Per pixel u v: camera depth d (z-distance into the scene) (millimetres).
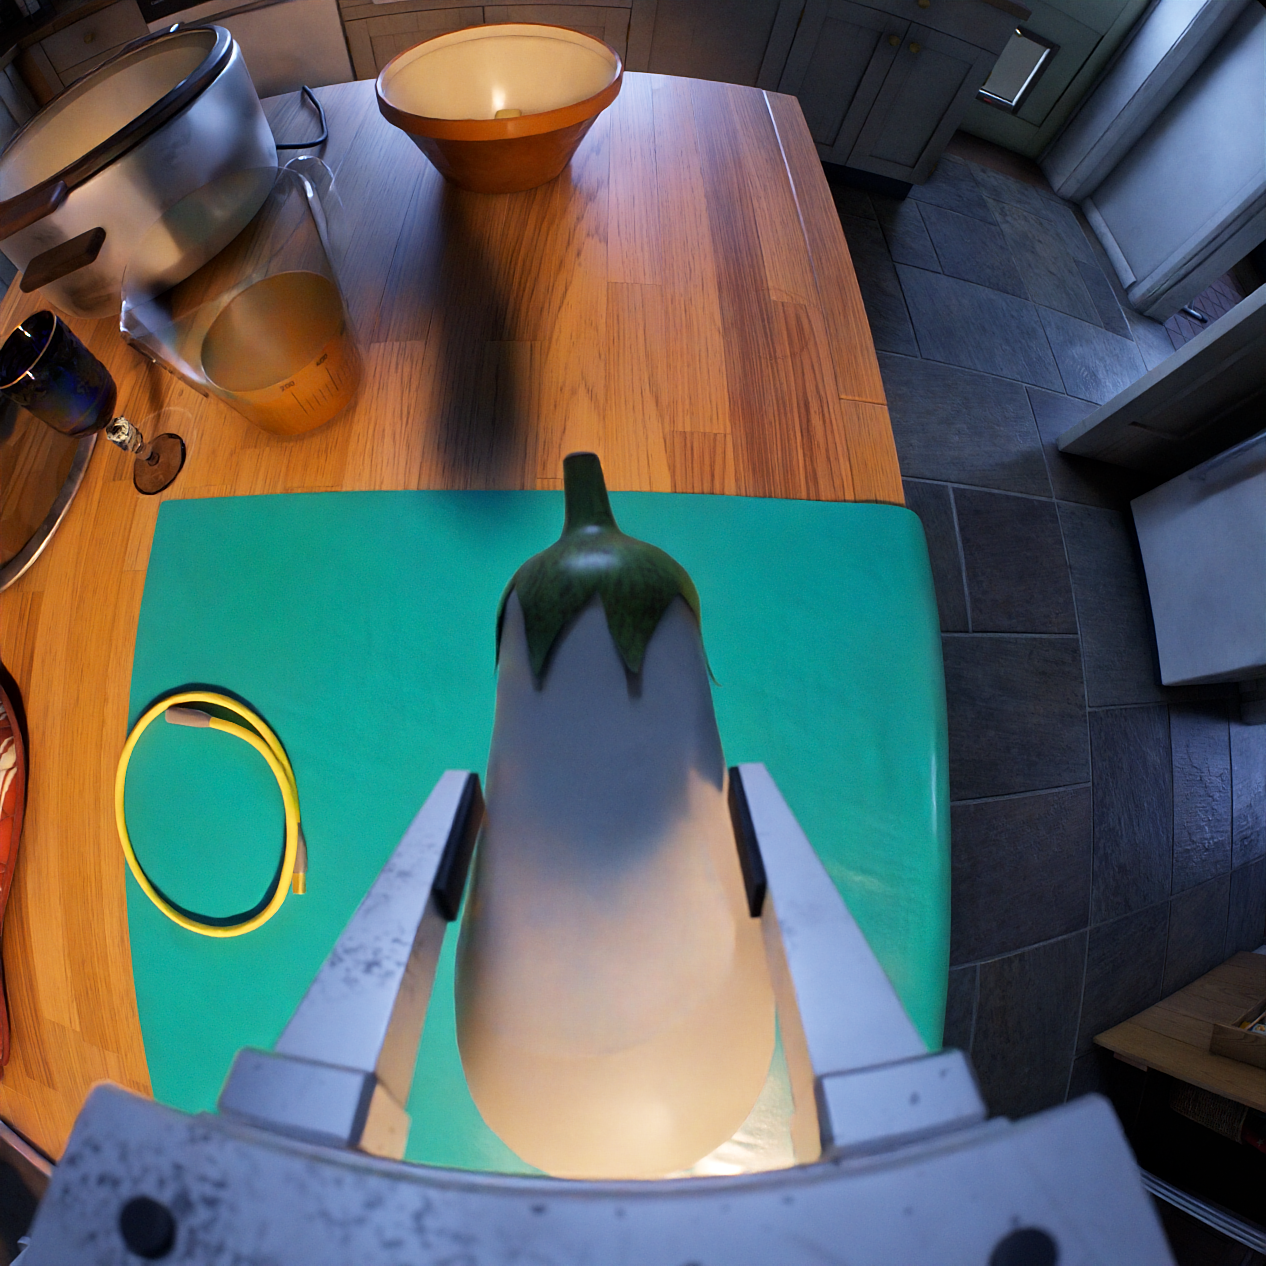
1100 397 1623
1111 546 1489
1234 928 1282
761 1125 296
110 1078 250
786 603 365
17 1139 209
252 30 902
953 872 1245
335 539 345
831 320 419
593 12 1057
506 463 367
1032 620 1400
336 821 312
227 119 286
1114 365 1678
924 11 933
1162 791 1347
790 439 390
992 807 1286
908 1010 315
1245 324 797
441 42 346
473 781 119
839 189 1682
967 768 1299
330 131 427
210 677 320
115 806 290
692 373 394
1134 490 1554
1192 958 1248
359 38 1039
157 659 318
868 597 369
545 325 391
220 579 333
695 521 370
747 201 441
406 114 309
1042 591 1422
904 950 323
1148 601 1435
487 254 402
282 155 417
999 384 1560
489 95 406
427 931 88
